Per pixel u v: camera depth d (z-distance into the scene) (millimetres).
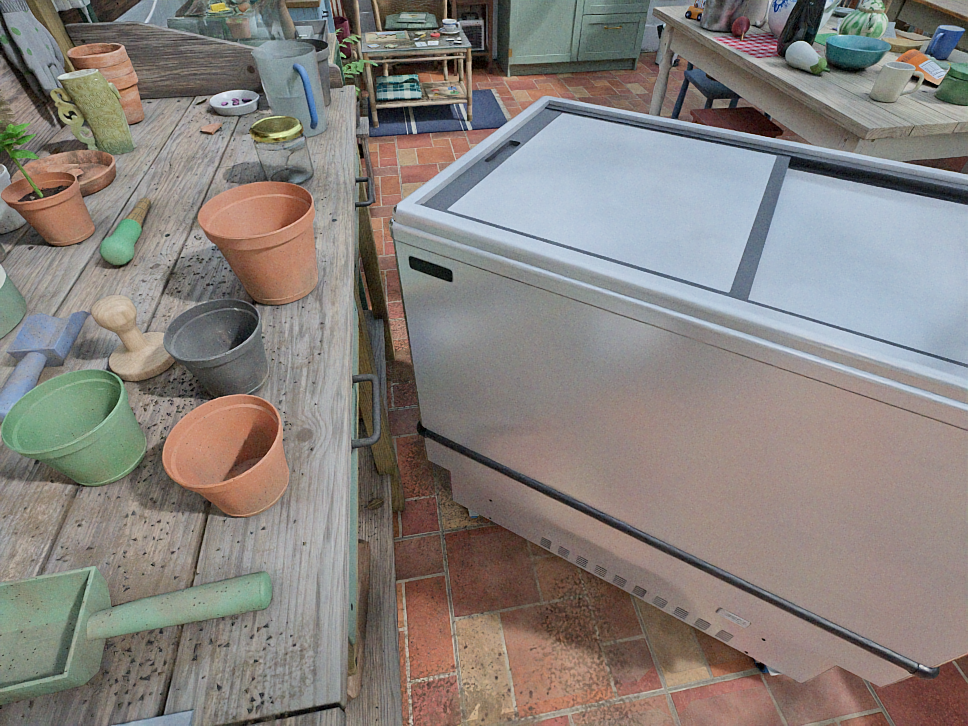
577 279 647
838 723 1075
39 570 415
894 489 607
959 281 657
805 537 734
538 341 751
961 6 2363
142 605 360
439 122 3360
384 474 1271
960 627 695
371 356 1017
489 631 1200
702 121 2216
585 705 1098
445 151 3060
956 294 638
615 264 634
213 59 1137
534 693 1112
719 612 1048
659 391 694
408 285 819
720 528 818
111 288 674
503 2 3852
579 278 645
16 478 473
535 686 1122
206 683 357
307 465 482
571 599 1251
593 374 738
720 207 756
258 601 377
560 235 702
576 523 1040
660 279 612
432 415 1052
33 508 451
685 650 1171
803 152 880
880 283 654
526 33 3813
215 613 370
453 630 1203
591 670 1143
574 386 775
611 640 1187
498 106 3562
